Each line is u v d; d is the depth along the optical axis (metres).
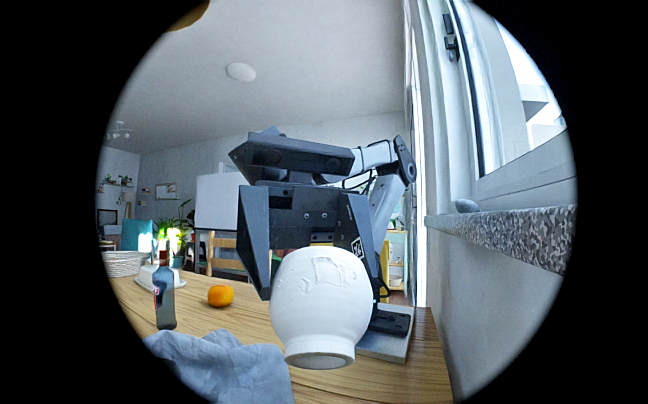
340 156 0.245
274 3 1.344
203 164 4.148
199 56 1.837
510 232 0.106
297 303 0.124
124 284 0.516
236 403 0.188
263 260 0.147
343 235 0.224
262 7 1.371
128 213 4.505
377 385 0.245
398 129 3.021
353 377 0.262
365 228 0.199
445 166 0.547
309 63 2.049
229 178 2.826
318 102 2.826
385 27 1.578
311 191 0.226
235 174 2.798
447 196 0.540
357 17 1.490
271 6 1.369
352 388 0.240
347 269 0.142
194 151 4.274
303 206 0.228
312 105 2.906
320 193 0.230
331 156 0.241
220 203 2.840
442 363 0.280
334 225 0.248
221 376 0.233
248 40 1.703
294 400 0.217
